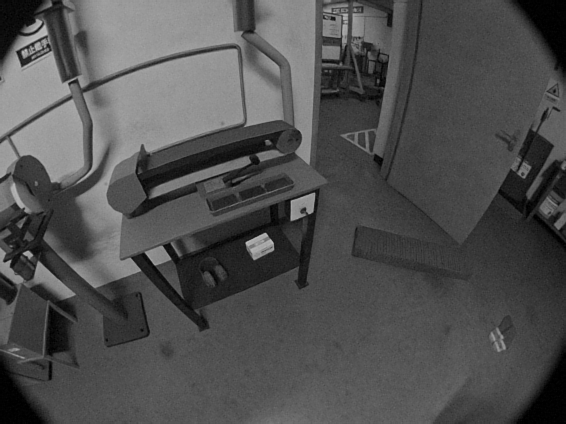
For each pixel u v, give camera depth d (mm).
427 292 1194
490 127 905
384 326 1075
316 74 990
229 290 1060
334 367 935
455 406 611
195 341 1040
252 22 550
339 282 1315
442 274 1252
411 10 968
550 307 796
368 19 6256
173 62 664
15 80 300
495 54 633
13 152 430
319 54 915
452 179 1351
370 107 3976
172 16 528
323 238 1577
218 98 865
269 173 823
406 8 1085
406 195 1862
